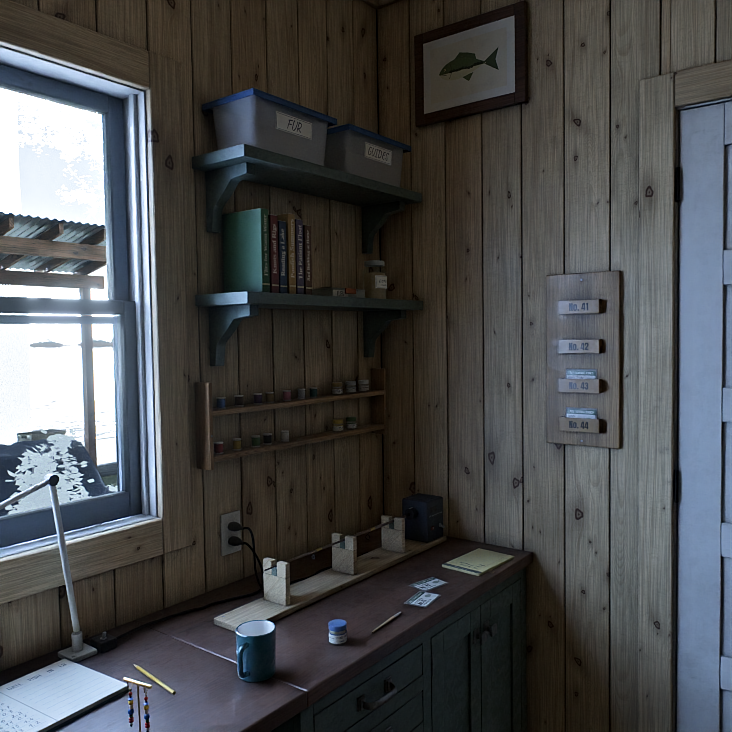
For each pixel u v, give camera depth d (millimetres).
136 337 1746
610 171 1992
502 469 2233
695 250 1859
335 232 2288
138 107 1717
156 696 1334
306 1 2160
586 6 2003
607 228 1996
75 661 1476
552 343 2097
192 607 1772
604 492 2036
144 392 1749
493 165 2203
